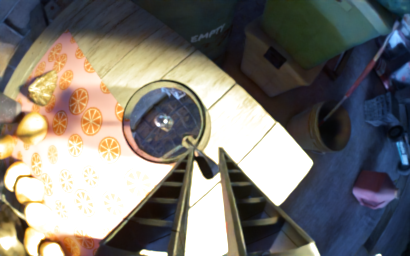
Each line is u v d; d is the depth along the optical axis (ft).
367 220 3.133
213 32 2.029
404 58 4.319
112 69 0.843
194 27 1.774
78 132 0.787
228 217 0.228
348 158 3.405
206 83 0.842
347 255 2.956
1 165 0.706
